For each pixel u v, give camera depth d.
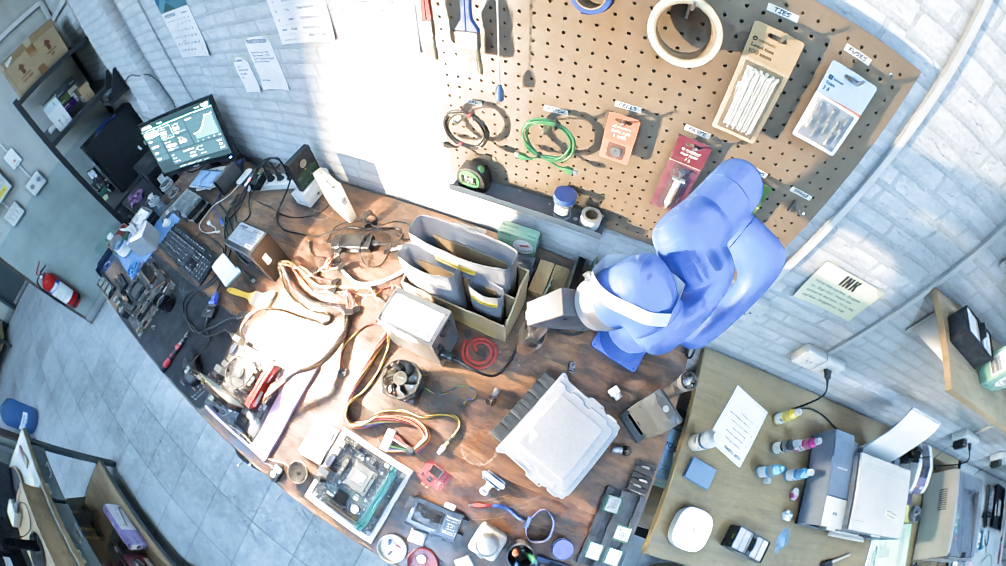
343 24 0.621
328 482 0.716
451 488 0.720
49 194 1.408
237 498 1.486
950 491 0.461
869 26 0.214
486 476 0.715
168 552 1.280
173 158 1.127
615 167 0.652
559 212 0.761
